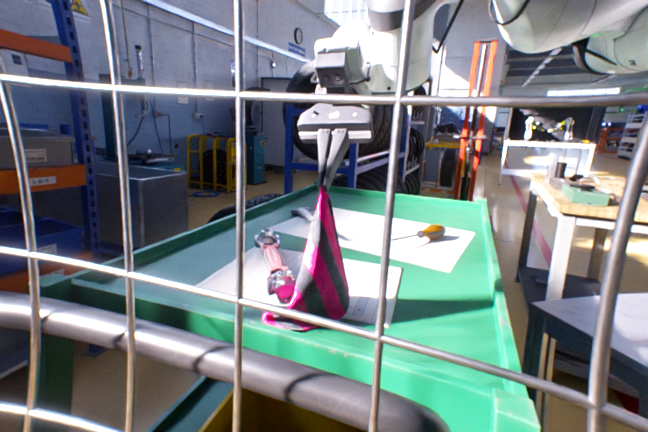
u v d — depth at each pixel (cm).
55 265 166.2
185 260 67.9
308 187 132.8
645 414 109.6
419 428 23.7
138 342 29.9
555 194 194.7
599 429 13.9
